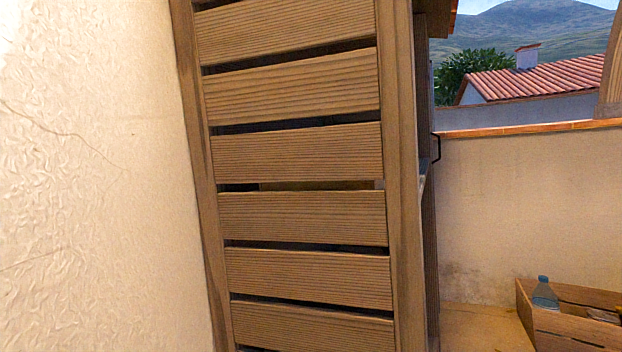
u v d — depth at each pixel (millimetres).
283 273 682
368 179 589
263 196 672
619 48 1600
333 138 600
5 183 438
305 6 583
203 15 659
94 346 528
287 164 642
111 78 562
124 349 571
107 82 556
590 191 1642
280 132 637
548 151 1670
